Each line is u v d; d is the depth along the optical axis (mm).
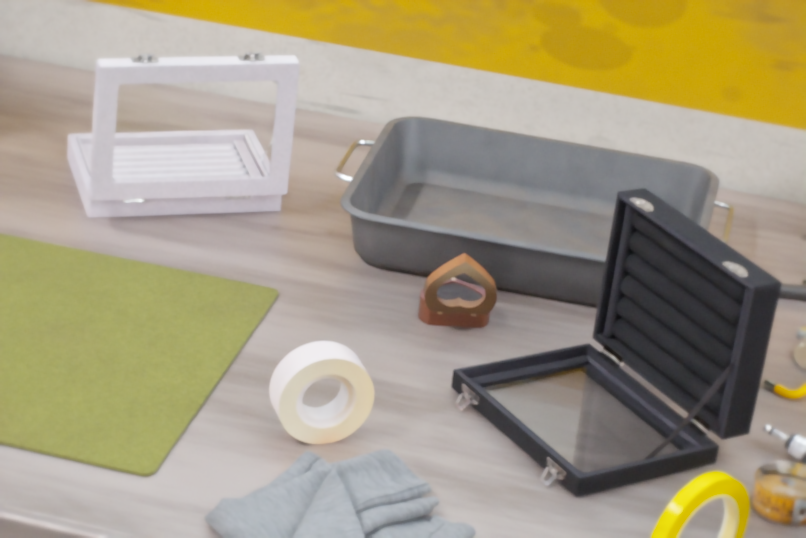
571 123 2630
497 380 2147
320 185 2513
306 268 2337
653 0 2546
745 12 2525
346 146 2611
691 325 2094
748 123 2577
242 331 2201
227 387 2113
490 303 2228
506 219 2475
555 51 2599
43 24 2744
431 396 2132
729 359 2051
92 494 1935
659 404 2121
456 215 2472
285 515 1915
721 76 2562
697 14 2540
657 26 2557
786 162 2585
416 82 2657
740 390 2045
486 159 2529
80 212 2403
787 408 2170
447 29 2620
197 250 2350
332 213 2454
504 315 2285
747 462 2076
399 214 2462
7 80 2693
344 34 2654
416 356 2196
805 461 2069
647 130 2611
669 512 1816
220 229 2397
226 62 2325
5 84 2683
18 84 2686
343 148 2605
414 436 2066
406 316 2265
